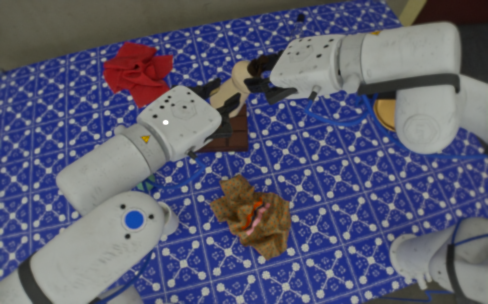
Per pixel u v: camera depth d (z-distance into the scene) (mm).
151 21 1187
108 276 279
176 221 800
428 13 2192
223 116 472
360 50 348
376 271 774
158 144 396
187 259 796
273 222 787
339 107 997
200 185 885
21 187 886
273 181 888
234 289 763
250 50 1108
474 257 490
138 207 310
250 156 923
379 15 1193
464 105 340
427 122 313
